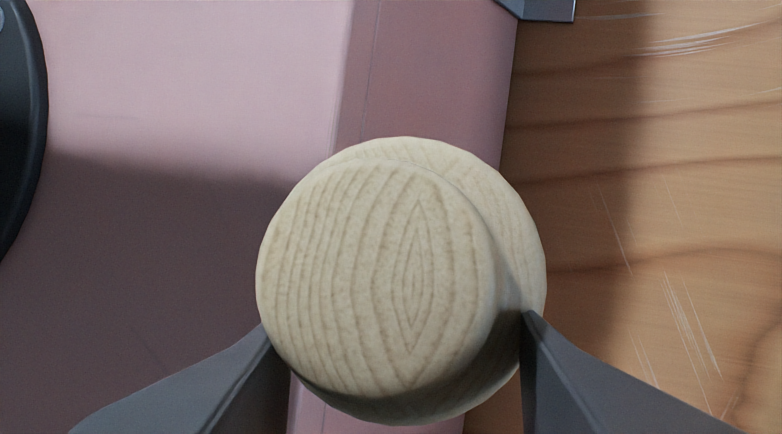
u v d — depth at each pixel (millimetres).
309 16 293
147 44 321
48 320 335
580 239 404
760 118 373
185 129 311
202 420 135
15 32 339
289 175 293
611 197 399
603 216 400
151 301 314
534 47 417
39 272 338
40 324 337
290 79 295
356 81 295
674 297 385
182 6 315
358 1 289
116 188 323
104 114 328
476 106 387
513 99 420
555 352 167
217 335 302
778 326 366
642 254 392
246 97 301
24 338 340
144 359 315
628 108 397
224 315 301
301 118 292
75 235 331
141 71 321
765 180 371
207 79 309
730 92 379
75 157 333
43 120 337
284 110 295
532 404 179
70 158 334
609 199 399
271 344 174
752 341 370
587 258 402
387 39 311
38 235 339
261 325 184
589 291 401
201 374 155
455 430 413
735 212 376
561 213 408
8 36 340
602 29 404
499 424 416
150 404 141
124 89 324
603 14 404
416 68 333
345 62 288
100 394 323
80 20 335
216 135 306
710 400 376
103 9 331
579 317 402
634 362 391
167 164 314
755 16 375
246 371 158
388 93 316
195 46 311
